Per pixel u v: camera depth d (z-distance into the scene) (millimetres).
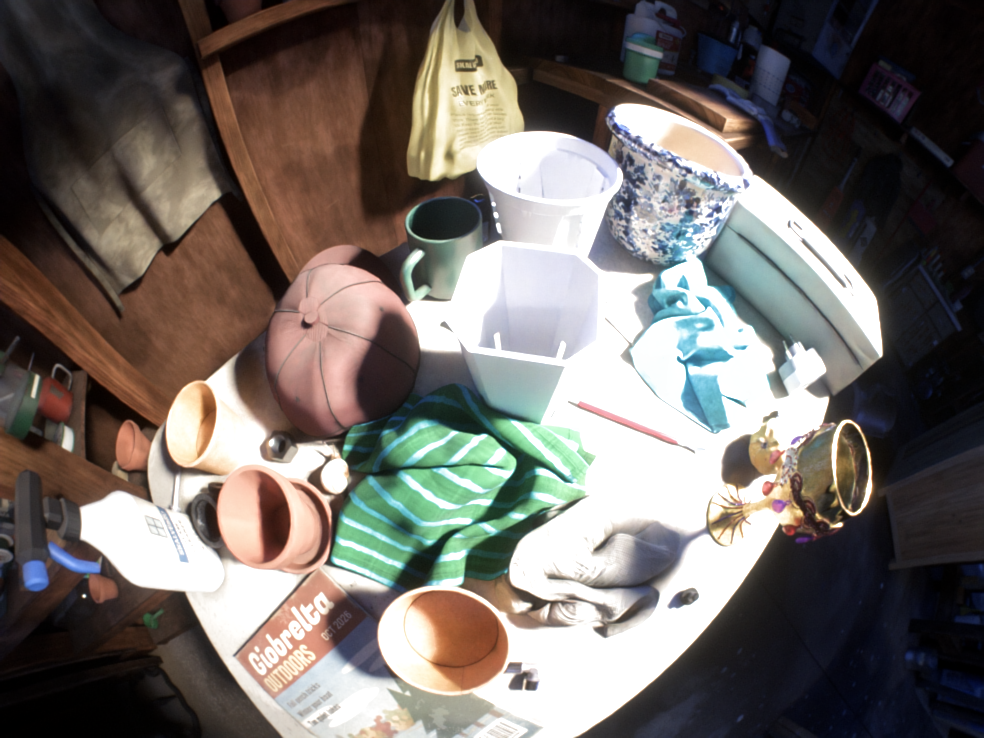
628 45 441
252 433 335
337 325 297
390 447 280
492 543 296
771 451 278
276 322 290
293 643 225
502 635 224
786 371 352
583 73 547
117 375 374
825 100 960
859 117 769
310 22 319
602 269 443
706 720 544
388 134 706
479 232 355
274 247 648
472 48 467
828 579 743
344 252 434
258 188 515
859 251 1377
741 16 625
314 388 277
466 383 370
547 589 241
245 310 786
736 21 625
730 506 293
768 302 403
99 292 350
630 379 374
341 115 581
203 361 765
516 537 295
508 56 676
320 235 808
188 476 302
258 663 201
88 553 168
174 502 271
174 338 636
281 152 553
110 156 191
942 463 418
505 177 376
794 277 339
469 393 317
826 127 1133
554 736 190
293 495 235
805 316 354
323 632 237
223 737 380
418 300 418
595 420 353
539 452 295
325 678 210
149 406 476
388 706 202
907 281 962
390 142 729
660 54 429
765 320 424
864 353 274
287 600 254
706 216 320
